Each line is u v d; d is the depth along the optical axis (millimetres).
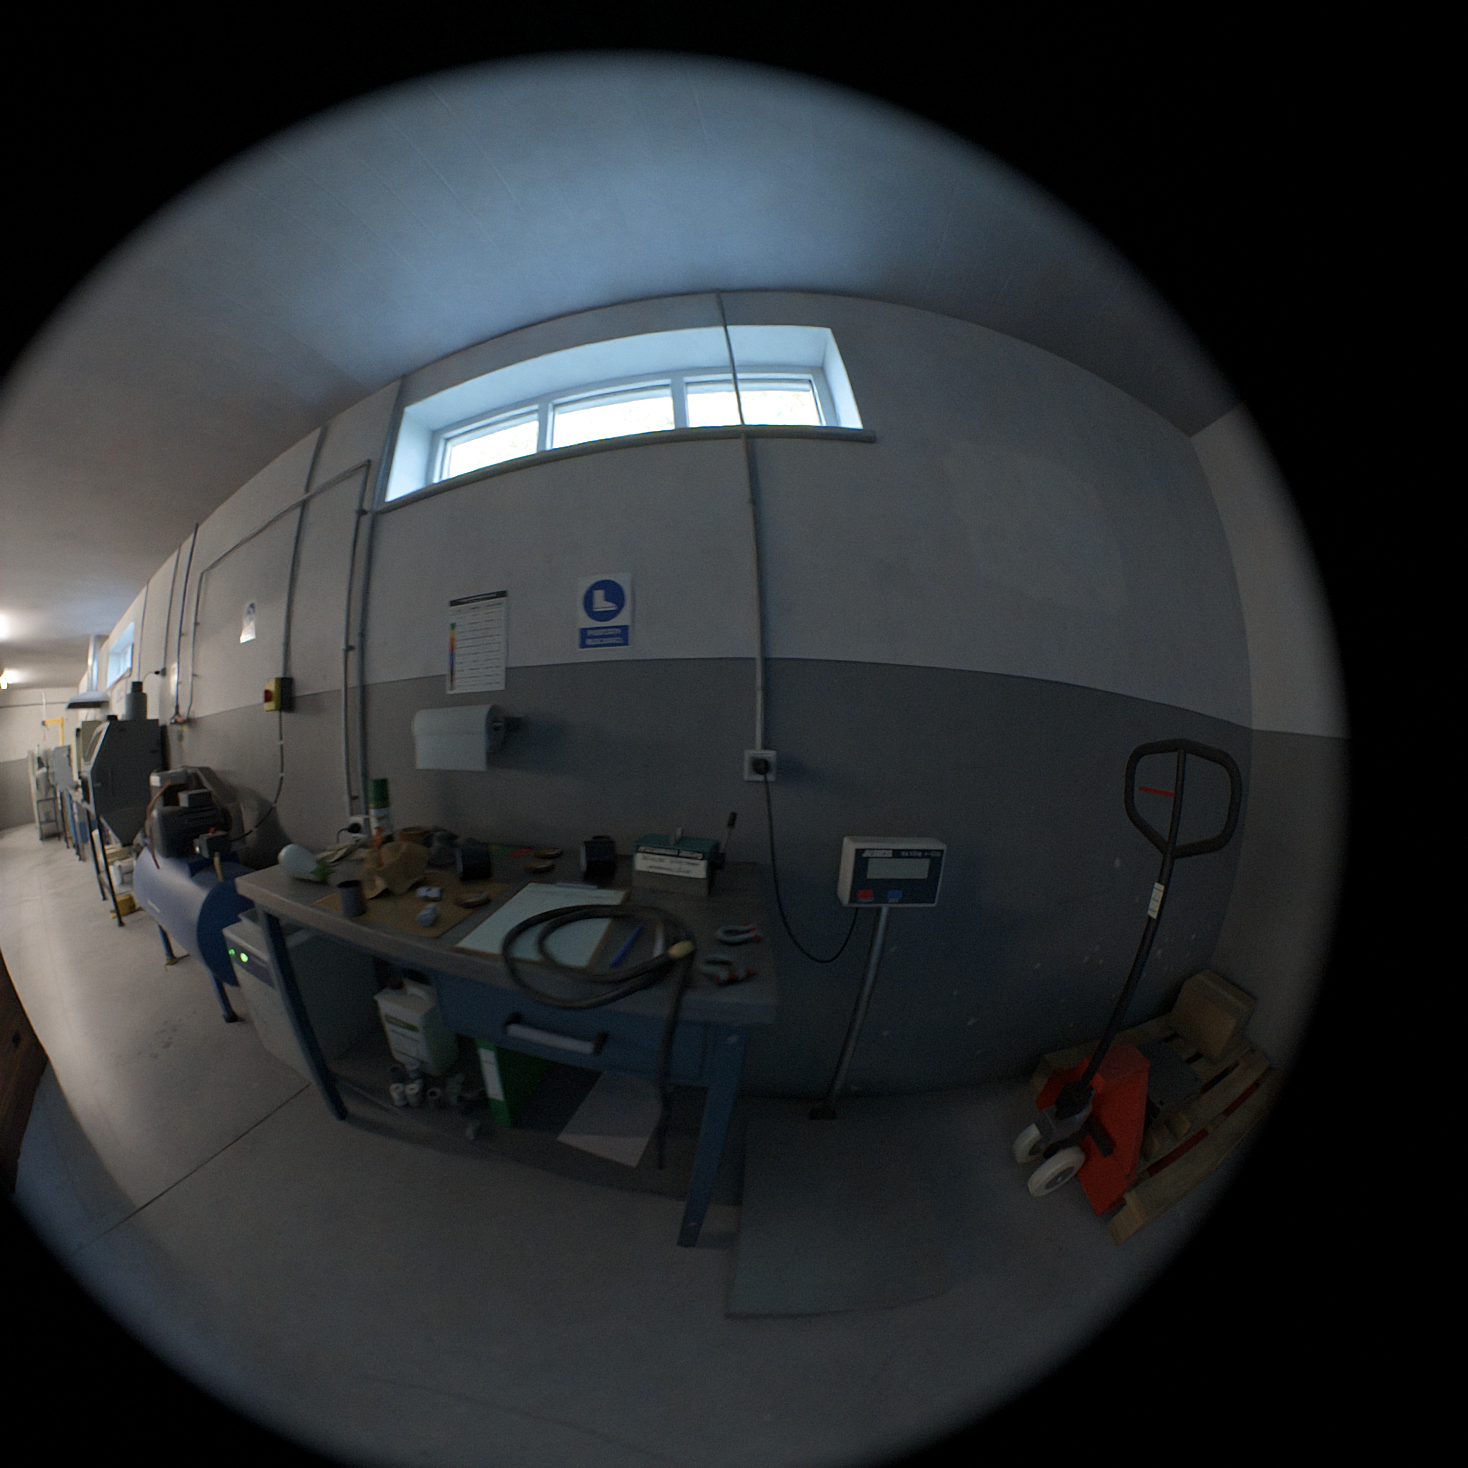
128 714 1690
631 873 967
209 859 1263
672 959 525
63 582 1238
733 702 1007
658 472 970
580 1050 537
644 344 944
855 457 820
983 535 751
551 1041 548
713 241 562
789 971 1046
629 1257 590
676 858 838
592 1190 799
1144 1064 325
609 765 1110
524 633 1128
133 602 2245
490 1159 878
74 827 2209
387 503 1177
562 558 1072
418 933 634
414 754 1280
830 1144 798
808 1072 1062
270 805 1567
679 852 834
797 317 753
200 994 1260
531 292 803
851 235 398
